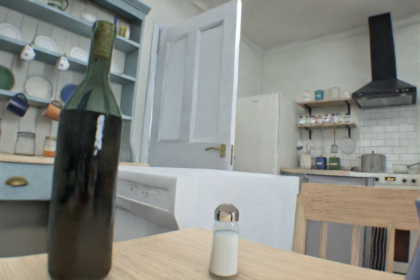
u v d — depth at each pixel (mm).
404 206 454
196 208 613
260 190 827
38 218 1443
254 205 799
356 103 2680
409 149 2481
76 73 1666
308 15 2802
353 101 2795
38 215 1444
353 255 481
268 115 2818
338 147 2950
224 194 696
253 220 792
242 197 755
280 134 2800
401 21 2640
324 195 534
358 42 2951
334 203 522
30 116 1432
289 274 323
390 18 2539
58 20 1485
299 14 2799
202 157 1756
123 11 1882
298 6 2655
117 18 1768
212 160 1697
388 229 462
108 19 1859
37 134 1463
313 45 3316
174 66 2106
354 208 502
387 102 2520
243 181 762
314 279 308
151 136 2144
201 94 1868
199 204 626
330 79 3120
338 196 520
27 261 282
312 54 3311
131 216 755
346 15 2722
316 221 1828
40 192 1149
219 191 682
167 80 2139
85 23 1534
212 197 661
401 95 2259
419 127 2453
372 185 1912
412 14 2522
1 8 1279
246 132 2974
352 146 2598
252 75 3565
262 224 833
